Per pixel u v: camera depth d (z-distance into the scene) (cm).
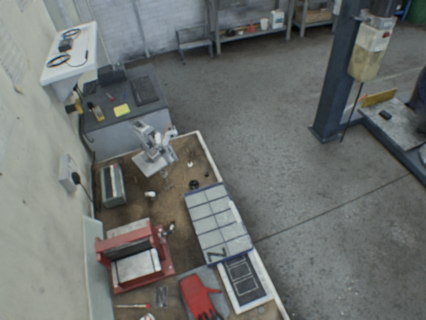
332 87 212.9
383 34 154.3
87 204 119.0
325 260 178.6
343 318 152.1
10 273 51.8
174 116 295.8
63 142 111.7
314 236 191.4
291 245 188.4
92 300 86.1
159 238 105.4
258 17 419.8
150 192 124.1
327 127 243.1
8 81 74.9
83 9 292.2
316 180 224.8
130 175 134.7
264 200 215.6
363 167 230.2
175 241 109.2
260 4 403.4
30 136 81.8
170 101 315.7
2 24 77.1
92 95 154.8
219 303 90.8
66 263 79.8
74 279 81.1
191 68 365.8
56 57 114.5
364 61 170.8
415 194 206.6
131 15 348.5
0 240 52.3
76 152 125.7
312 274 173.0
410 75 328.9
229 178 233.0
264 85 324.8
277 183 225.8
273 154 247.9
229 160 246.7
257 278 96.2
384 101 267.1
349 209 203.6
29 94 88.6
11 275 51.9
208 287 94.9
